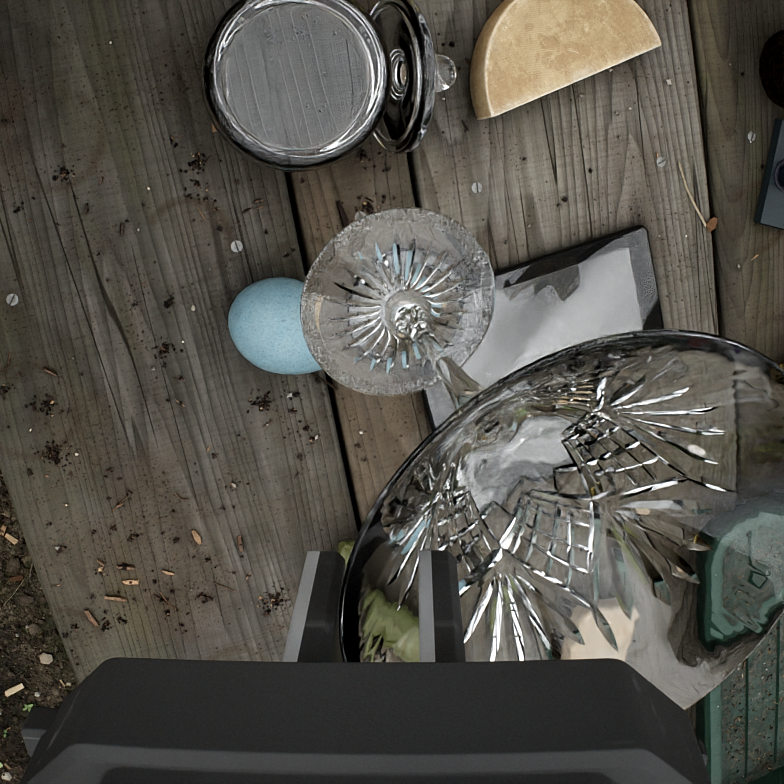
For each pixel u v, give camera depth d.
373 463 0.630
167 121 0.533
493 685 0.146
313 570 0.206
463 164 0.589
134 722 0.140
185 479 0.596
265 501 0.616
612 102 0.605
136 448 0.582
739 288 0.673
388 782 0.130
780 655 0.789
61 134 0.518
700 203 0.644
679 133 0.625
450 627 0.181
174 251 0.555
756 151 0.645
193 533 0.606
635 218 0.633
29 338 0.545
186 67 0.527
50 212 0.529
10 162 0.514
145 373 0.571
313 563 0.209
